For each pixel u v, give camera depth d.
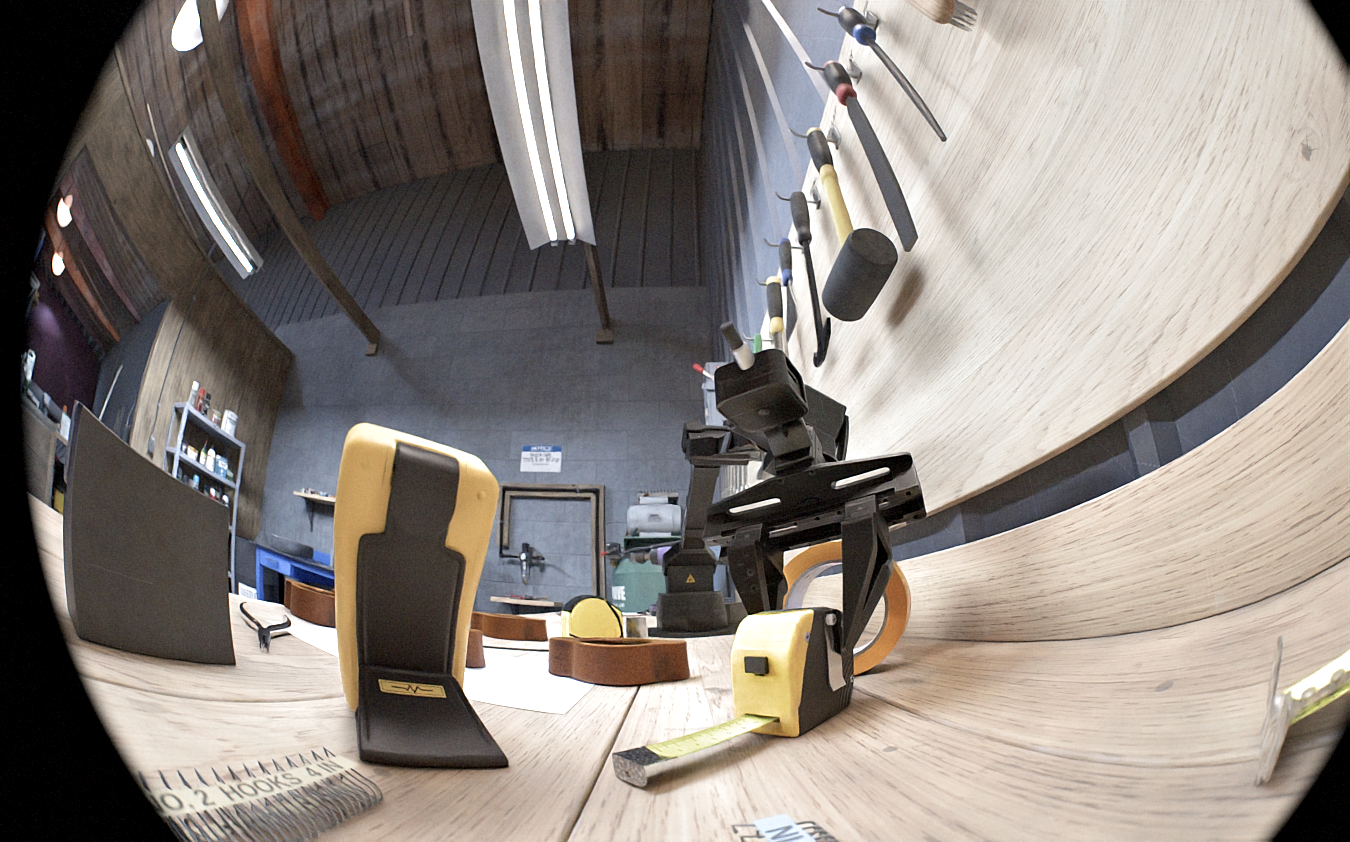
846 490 0.288
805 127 0.840
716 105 2.595
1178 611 0.106
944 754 0.106
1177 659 0.073
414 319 3.082
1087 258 0.191
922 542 0.468
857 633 0.213
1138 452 0.174
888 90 0.402
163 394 0.887
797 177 0.894
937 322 0.380
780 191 1.098
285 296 3.074
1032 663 0.177
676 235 3.677
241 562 1.456
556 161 1.408
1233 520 0.082
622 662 0.302
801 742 0.154
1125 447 0.197
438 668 0.132
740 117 1.694
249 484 1.997
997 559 0.285
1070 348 0.216
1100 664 0.123
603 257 3.506
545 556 2.477
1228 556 0.080
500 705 0.195
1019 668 0.178
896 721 0.159
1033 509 0.289
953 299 0.350
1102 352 0.188
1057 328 0.227
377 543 0.116
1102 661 0.125
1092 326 0.195
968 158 0.295
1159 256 0.133
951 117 0.303
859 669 0.276
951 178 0.326
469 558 0.147
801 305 0.829
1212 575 0.088
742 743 0.161
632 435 2.874
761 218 1.359
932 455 0.393
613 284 3.389
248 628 0.121
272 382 2.443
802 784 0.108
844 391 0.626
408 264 3.345
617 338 3.170
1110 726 0.065
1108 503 0.180
